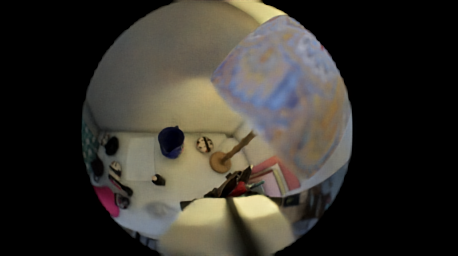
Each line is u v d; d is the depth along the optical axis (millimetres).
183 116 332
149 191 178
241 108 60
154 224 89
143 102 209
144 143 284
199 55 164
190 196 237
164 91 218
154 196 175
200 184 286
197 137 436
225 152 441
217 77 83
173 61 154
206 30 101
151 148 289
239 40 138
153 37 65
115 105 140
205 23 80
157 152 294
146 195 160
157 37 71
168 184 234
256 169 371
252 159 420
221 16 61
